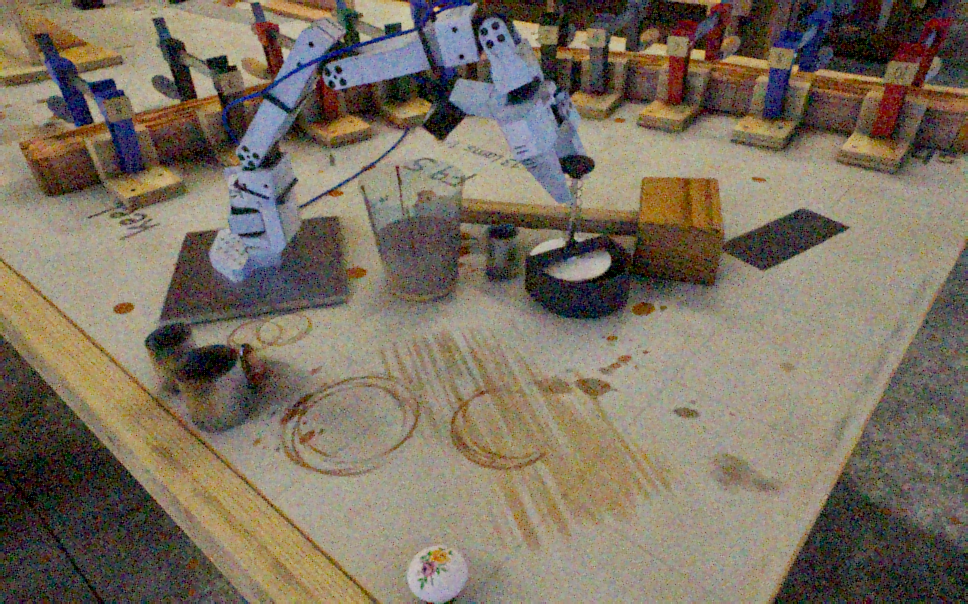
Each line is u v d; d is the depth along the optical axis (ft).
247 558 1.350
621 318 1.982
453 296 2.103
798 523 1.381
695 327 1.937
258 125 1.872
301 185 2.825
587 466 1.518
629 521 1.395
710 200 2.162
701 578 1.287
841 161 2.855
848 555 4.219
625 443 1.572
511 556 1.334
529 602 1.255
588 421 1.634
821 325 1.929
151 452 1.594
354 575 1.312
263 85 3.432
